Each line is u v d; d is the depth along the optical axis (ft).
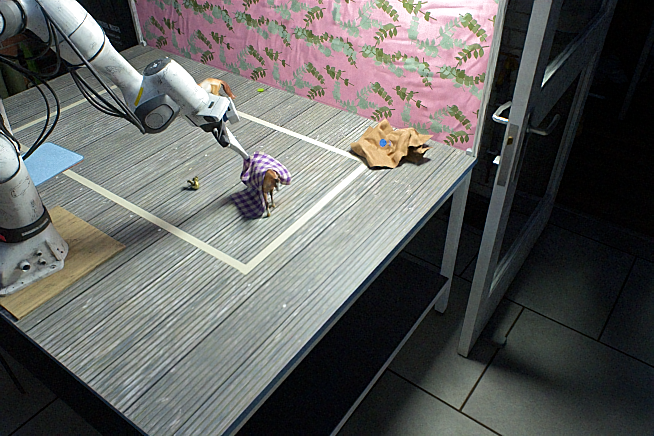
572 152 10.577
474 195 9.645
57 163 5.978
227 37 7.382
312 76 6.847
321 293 4.471
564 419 6.357
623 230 8.892
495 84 7.957
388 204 5.366
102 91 7.325
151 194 5.540
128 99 4.485
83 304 4.411
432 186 5.586
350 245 4.914
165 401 3.725
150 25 8.231
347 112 6.801
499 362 6.973
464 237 8.823
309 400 5.728
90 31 3.819
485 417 6.389
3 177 3.881
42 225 4.520
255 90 7.295
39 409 6.540
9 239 4.413
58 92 7.321
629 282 8.015
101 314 4.327
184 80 4.320
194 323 4.246
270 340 4.111
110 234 5.071
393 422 6.354
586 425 6.296
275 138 6.346
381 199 5.429
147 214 5.291
